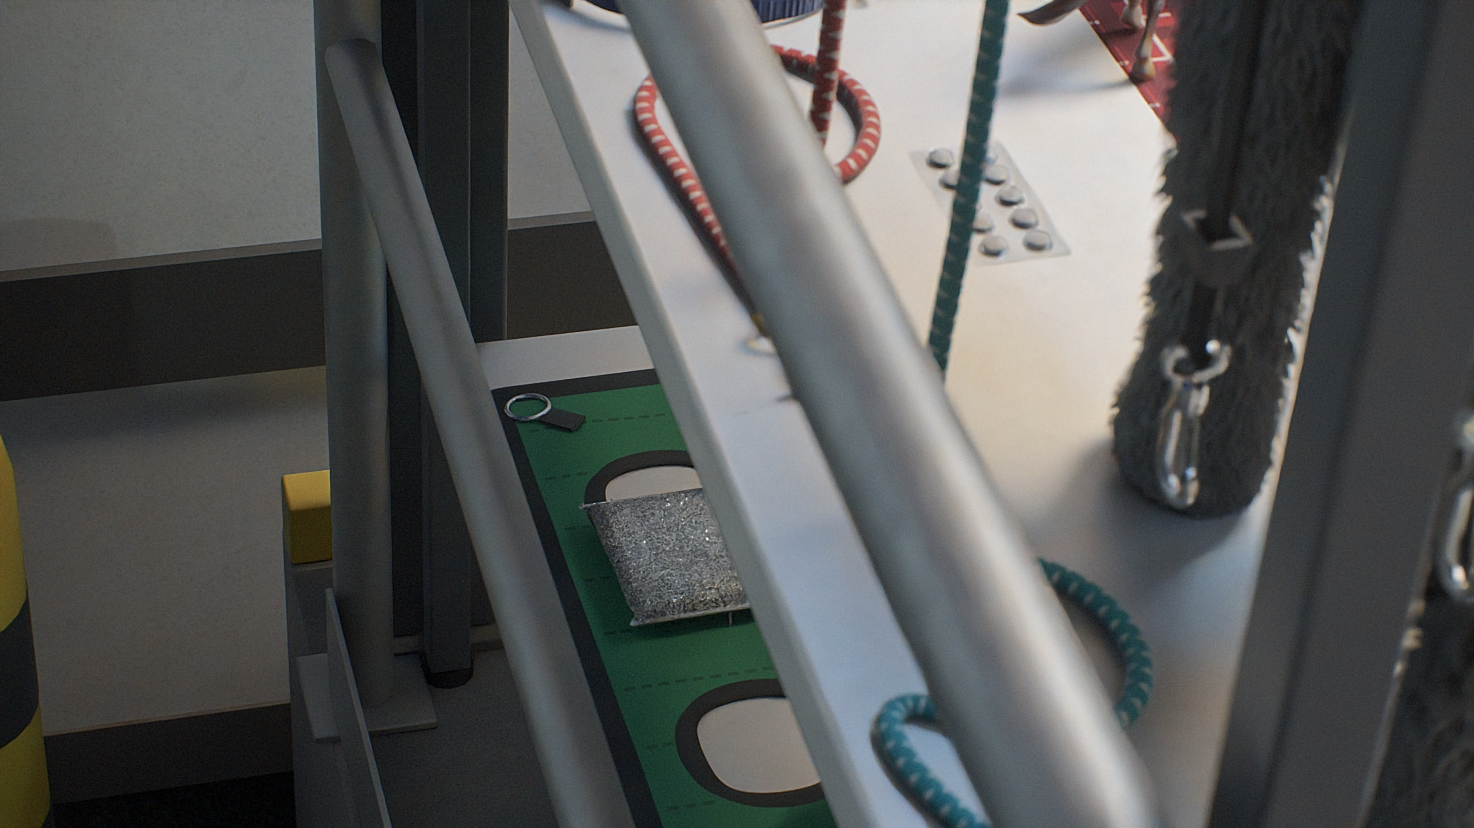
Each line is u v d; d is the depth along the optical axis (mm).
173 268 2378
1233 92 1001
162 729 2665
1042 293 1436
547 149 2417
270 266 2399
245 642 2638
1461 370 720
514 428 2141
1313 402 737
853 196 1489
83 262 2370
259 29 2289
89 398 2447
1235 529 1311
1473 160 683
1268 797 794
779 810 1870
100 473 2493
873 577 1275
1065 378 1387
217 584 2592
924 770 1174
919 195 1493
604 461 2118
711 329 1400
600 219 1509
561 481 2100
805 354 952
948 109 1554
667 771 1891
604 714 1926
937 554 870
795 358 958
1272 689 781
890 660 1236
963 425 927
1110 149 1534
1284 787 793
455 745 2332
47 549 2525
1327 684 773
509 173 2421
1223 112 1011
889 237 1464
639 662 1965
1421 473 737
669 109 1074
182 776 2703
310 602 2447
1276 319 1243
